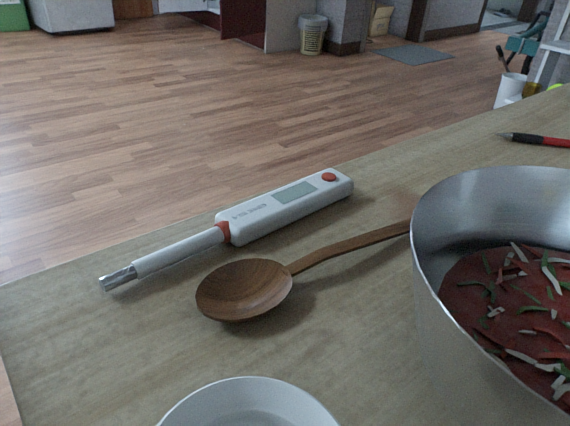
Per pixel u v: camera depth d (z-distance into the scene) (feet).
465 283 0.755
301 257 0.986
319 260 0.916
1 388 3.505
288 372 0.741
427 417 0.690
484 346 0.650
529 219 0.875
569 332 0.681
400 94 9.791
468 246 0.869
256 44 12.212
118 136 7.259
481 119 1.736
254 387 0.634
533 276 0.782
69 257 4.794
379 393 0.719
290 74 10.499
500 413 0.503
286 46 12.137
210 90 9.285
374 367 0.759
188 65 10.590
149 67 10.285
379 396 0.715
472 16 15.049
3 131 7.153
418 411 0.697
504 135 1.572
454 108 9.266
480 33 15.520
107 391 0.694
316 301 0.878
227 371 0.735
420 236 0.732
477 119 1.734
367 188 1.251
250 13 10.876
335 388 0.721
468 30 15.241
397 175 1.324
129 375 0.719
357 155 7.215
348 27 11.749
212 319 0.791
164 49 11.577
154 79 9.631
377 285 0.927
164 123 7.787
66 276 0.895
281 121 8.172
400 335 0.820
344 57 11.993
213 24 13.613
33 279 0.882
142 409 0.673
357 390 0.721
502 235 0.883
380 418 0.684
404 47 13.215
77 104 8.242
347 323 0.836
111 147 6.929
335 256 0.941
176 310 0.838
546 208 0.865
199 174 6.410
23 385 0.694
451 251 0.847
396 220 1.128
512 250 0.846
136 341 0.774
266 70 10.641
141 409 0.673
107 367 0.729
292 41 12.184
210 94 9.093
